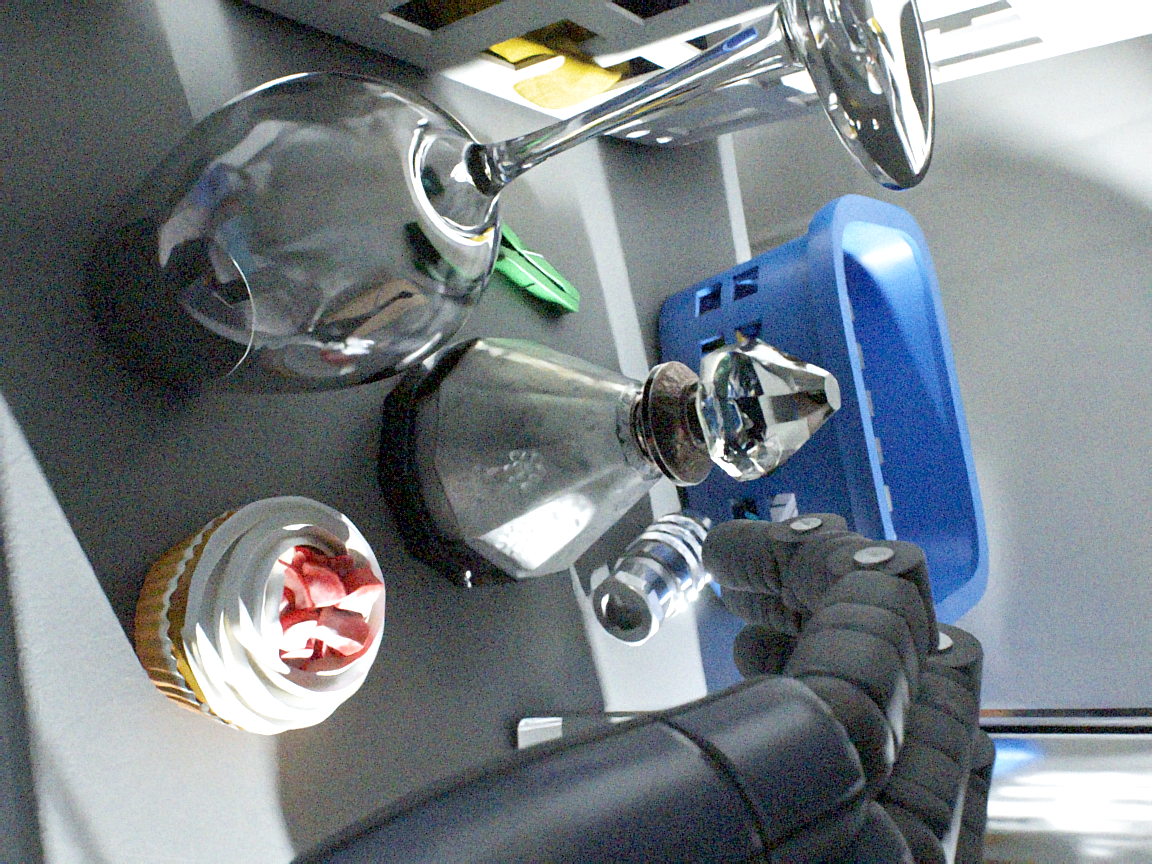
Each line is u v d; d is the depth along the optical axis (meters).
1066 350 0.644
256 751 0.320
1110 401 0.631
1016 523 0.656
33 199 0.292
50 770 0.271
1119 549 0.623
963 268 0.677
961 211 0.679
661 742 0.105
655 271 0.564
